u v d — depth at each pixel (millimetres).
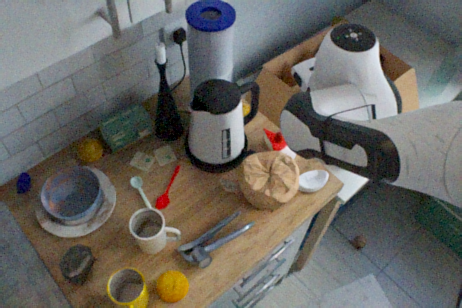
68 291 945
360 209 2133
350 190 1319
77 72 1041
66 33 572
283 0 1479
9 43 520
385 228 2075
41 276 959
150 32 1127
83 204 1063
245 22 1411
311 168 1169
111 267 983
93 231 1034
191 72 1135
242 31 1434
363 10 1878
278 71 1481
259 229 1056
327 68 625
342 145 487
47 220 1027
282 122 614
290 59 1480
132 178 1113
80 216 997
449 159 370
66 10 548
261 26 1493
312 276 1921
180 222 1059
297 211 1089
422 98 1568
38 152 1124
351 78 606
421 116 416
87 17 579
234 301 1340
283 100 1356
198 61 1078
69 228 1018
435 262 1976
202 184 1126
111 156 1167
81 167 1062
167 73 1292
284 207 1095
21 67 556
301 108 573
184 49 1273
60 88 1036
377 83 587
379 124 448
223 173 1149
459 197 369
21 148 1071
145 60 1186
